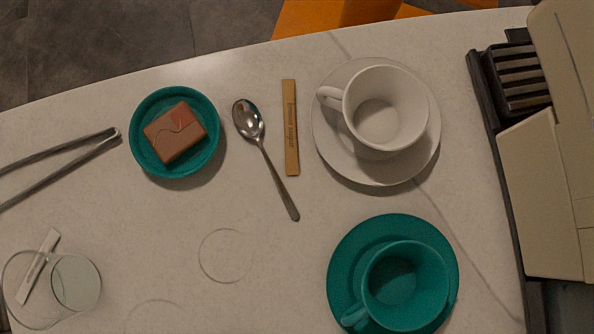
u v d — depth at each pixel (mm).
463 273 463
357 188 474
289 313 455
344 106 421
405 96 450
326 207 471
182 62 492
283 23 1420
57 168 473
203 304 455
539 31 334
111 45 1416
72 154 475
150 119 477
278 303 457
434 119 471
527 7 511
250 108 480
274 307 456
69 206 467
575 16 278
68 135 478
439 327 454
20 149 475
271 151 479
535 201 402
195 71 490
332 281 445
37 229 462
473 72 481
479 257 466
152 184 472
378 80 447
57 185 470
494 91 463
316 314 455
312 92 488
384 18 995
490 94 465
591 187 307
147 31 1424
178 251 462
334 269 447
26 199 467
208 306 455
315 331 453
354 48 497
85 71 1403
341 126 478
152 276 458
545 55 335
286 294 458
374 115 475
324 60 494
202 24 1429
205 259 462
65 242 461
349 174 460
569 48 298
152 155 472
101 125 480
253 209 470
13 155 474
